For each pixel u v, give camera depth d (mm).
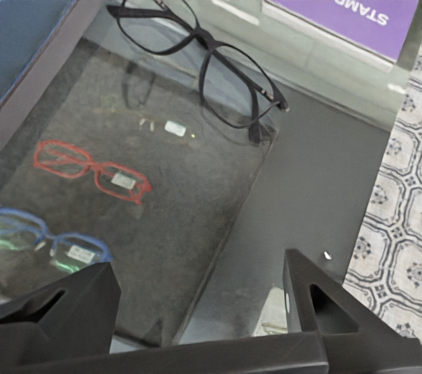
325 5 296
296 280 120
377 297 239
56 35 236
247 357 74
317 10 292
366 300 237
